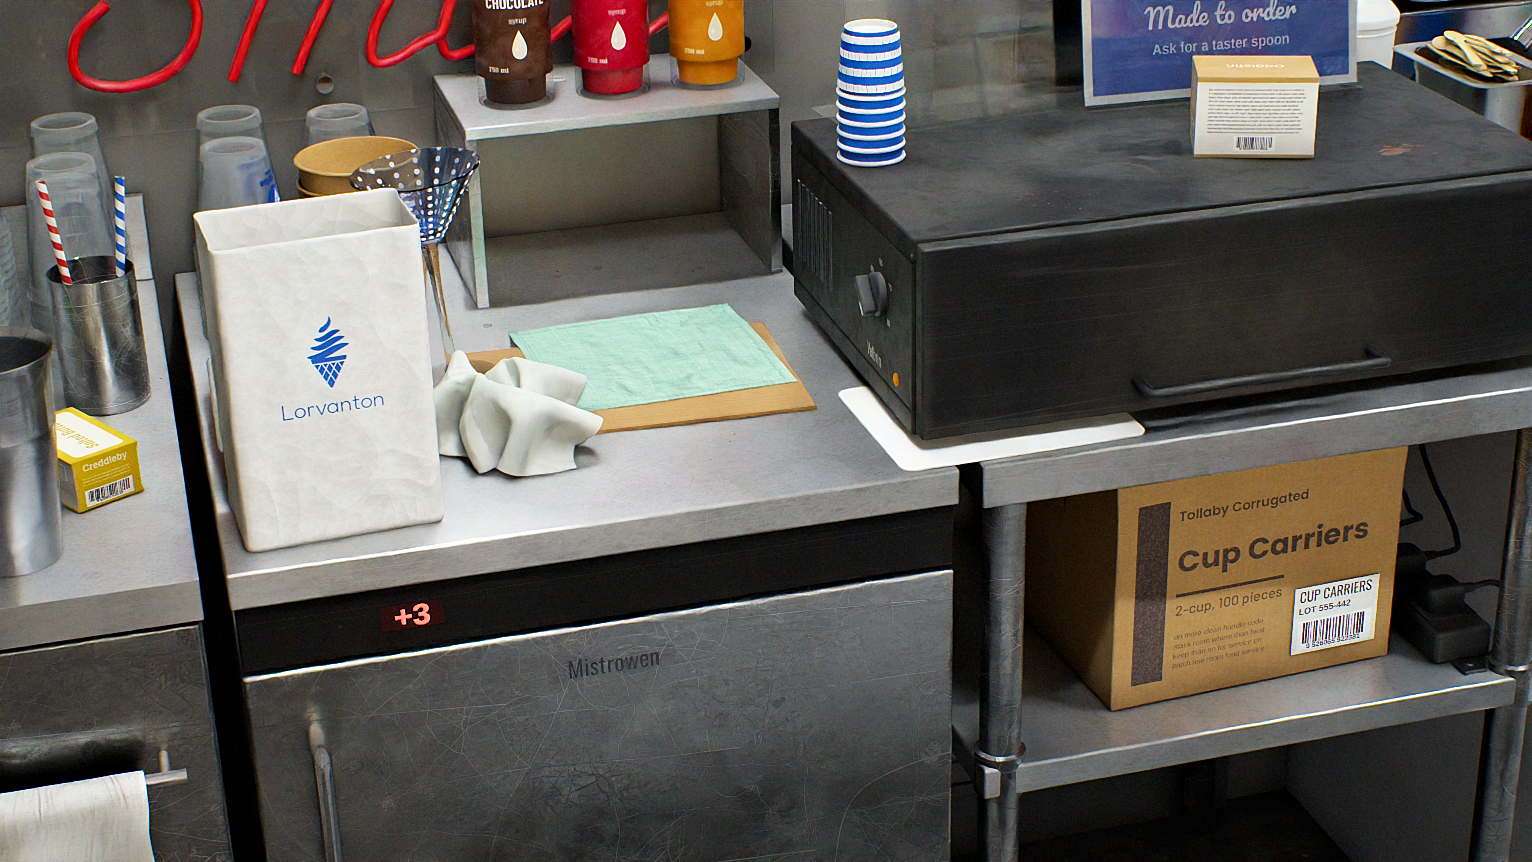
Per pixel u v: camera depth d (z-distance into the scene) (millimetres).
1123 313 2013
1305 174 2083
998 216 2001
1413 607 2325
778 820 2083
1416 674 2281
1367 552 2258
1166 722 2212
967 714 2233
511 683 1957
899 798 2110
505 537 1900
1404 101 2276
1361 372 2103
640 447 2047
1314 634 2272
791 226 2558
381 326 1845
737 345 2239
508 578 1921
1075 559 2248
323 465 1872
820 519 1973
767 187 2397
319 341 1833
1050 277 1981
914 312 1981
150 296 2409
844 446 2040
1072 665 2298
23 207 2391
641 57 2347
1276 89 2099
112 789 1843
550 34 2328
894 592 2025
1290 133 2113
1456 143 2154
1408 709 2249
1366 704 2234
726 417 2095
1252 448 2063
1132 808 3078
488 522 1922
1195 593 2209
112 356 2115
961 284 1960
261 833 2003
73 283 2151
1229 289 2033
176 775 1859
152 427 2110
